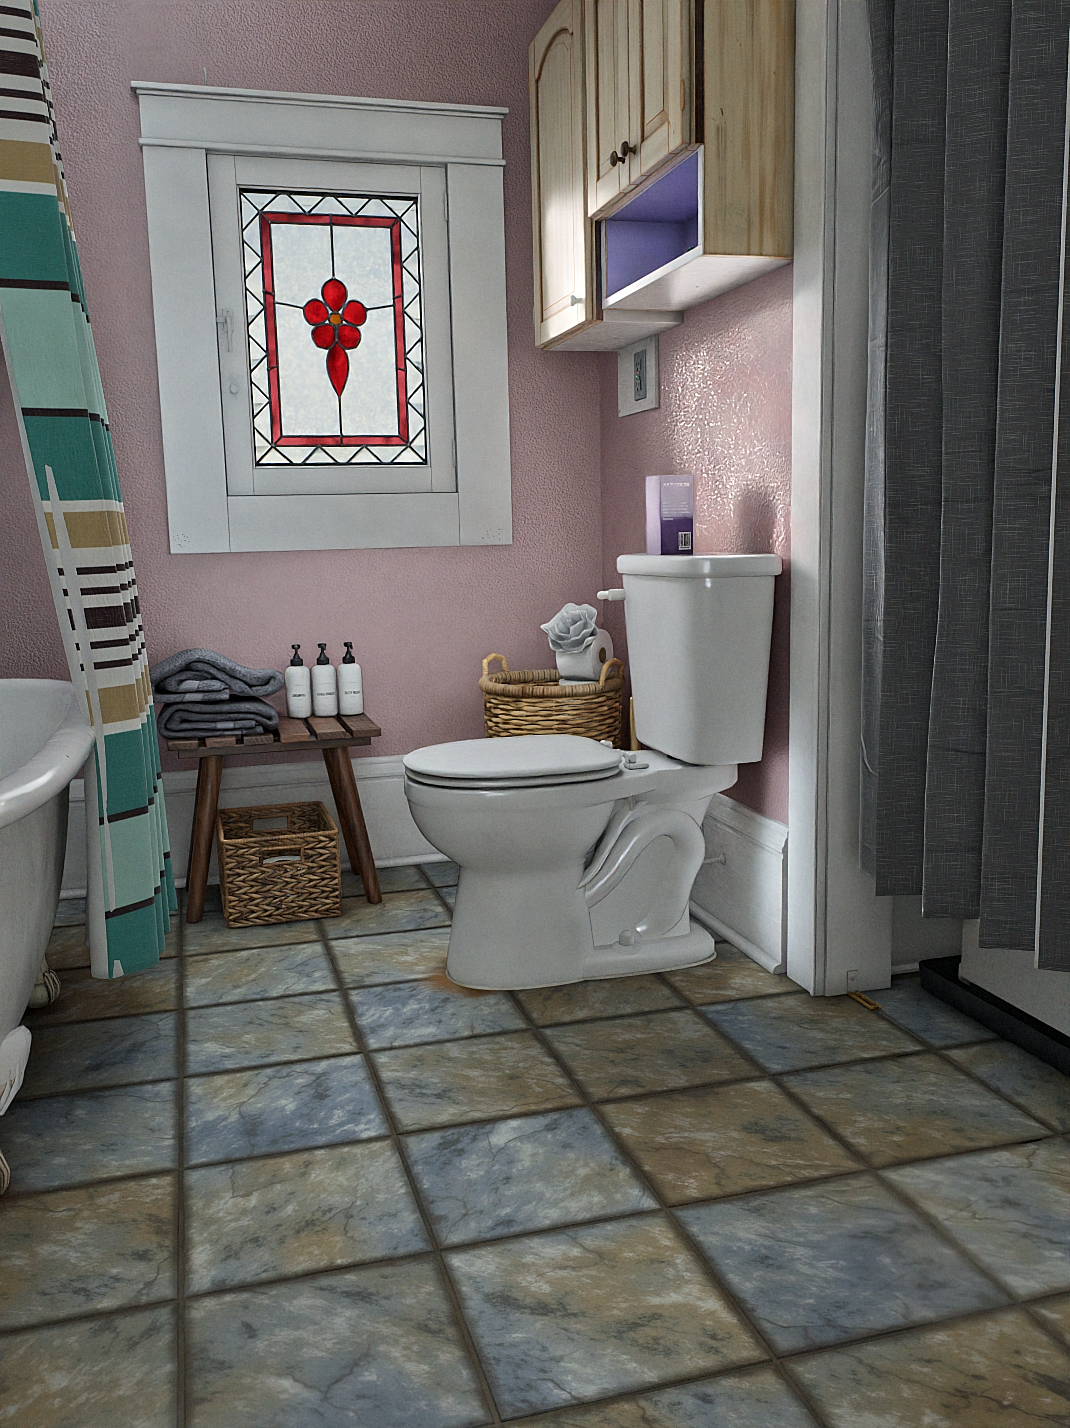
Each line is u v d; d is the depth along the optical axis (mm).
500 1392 1261
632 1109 1870
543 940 2375
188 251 2934
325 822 3022
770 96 2145
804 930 2321
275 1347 1341
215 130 2913
